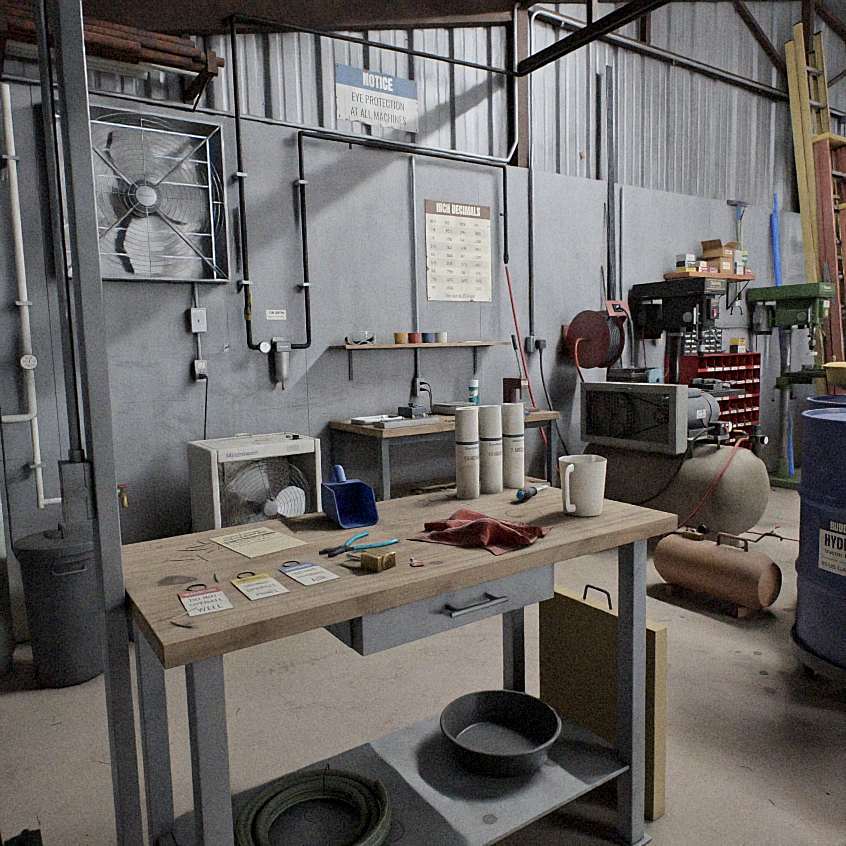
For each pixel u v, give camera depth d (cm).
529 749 177.5
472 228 426.4
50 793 199.8
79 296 113.2
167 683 264.5
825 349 601.8
